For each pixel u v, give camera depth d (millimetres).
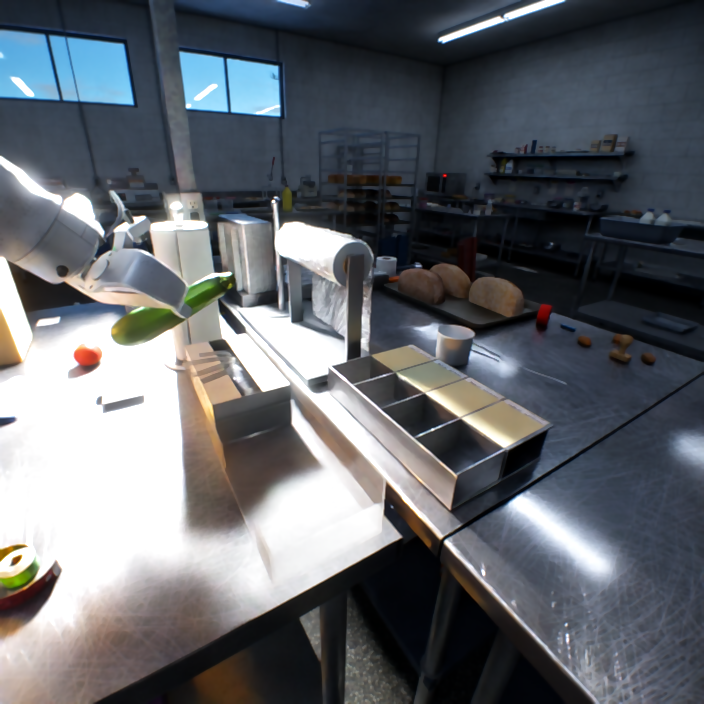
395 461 564
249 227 1063
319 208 4217
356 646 1097
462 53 6398
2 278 805
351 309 734
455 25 5192
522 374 820
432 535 458
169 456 562
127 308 1097
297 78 5924
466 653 828
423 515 475
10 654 319
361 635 1124
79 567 398
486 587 392
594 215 4836
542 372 830
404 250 1681
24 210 367
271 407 609
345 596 511
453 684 1012
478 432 538
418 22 5134
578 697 313
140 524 451
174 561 409
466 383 657
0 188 346
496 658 578
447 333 895
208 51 5242
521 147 6062
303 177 6361
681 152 4458
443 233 7256
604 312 3180
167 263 728
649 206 4871
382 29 5430
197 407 681
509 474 534
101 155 5017
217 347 771
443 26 5245
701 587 387
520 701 747
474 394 624
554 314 1187
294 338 919
